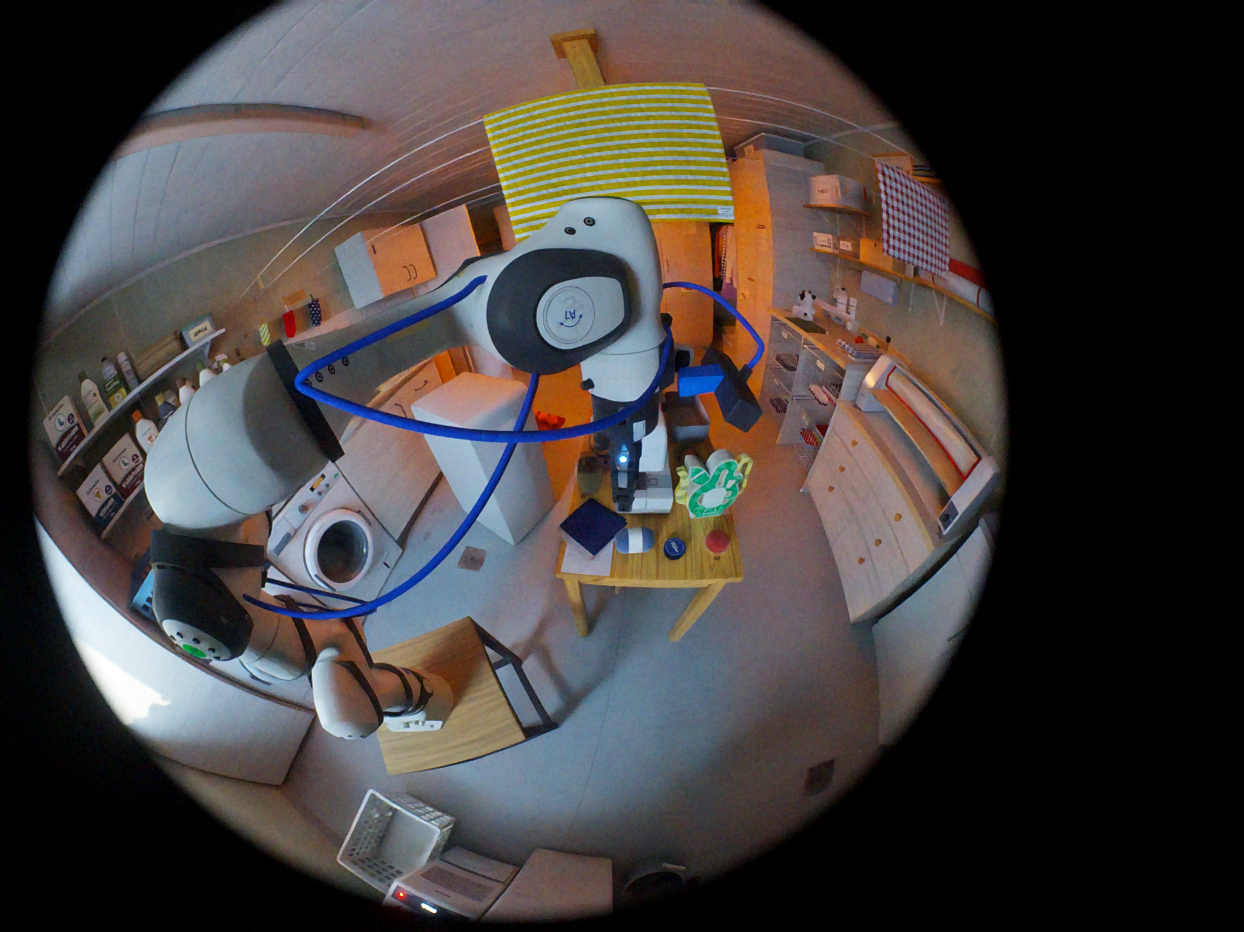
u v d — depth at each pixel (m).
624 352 0.229
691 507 0.673
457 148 1.296
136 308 0.472
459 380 1.533
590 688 0.893
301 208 1.210
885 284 0.522
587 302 0.172
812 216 0.949
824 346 0.935
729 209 0.385
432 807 0.464
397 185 1.631
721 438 1.863
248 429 0.120
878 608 0.427
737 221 1.646
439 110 0.777
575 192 0.472
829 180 0.580
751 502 1.369
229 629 0.115
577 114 0.352
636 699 0.795
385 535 1.604
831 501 0.931
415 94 0.592
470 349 3.001
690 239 2.380
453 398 1.363
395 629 1.286
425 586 1.504
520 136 0.412
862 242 0.581
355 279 1.842
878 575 0.458
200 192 0.405
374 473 1.561
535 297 0.159
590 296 0.170
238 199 0.659
